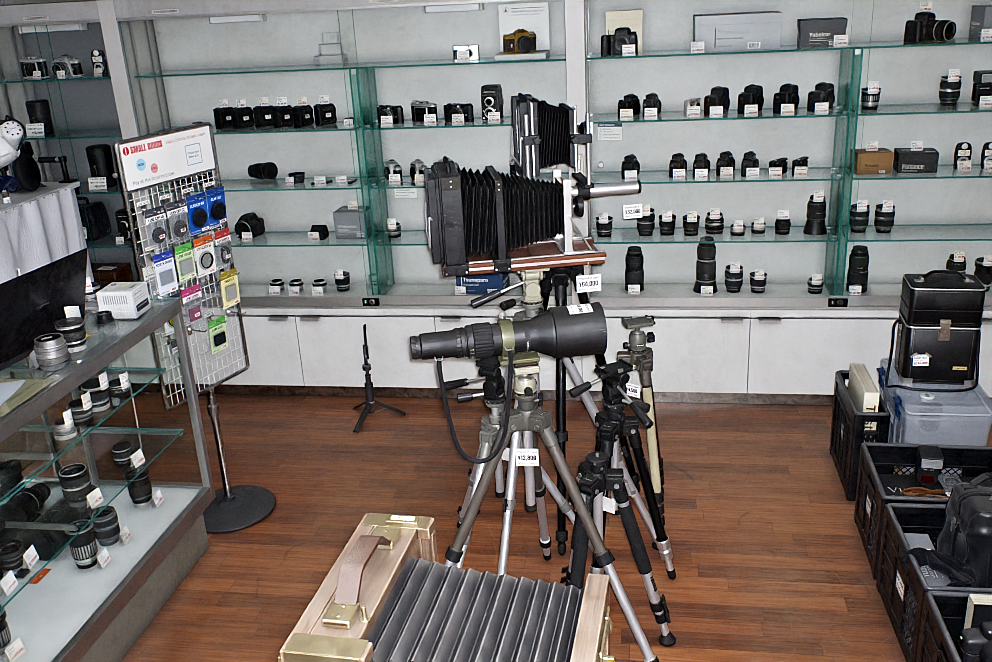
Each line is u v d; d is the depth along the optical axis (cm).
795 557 305.6
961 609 238.3
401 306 420.5
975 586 248.1
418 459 381.4
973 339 317.8
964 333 317.7
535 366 237.6
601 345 236.2
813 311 389.7
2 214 361.8
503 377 300.2
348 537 330.3
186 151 311.5
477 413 418.9
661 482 341.8
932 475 301.8
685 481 354.3
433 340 232.7
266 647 277.3
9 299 239.1
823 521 324.3
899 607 265.0
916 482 307.0
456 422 411.5
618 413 275.5
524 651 85.1
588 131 283.1
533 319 237.3
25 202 375.3
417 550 100.8
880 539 286.5
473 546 321.0
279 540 330.7
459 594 92.9
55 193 391.8
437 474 369.1
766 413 404.1
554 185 269.3
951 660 217.0
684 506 337.9
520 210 261.7
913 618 250.2
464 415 417.6
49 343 241.1
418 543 100.4
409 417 418.6
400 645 86.1
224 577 311.6
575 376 288.4
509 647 86.1
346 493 358.9
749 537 317.6
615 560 309.2
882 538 281.0
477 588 95.1
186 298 313.9
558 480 310.0
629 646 269.5
